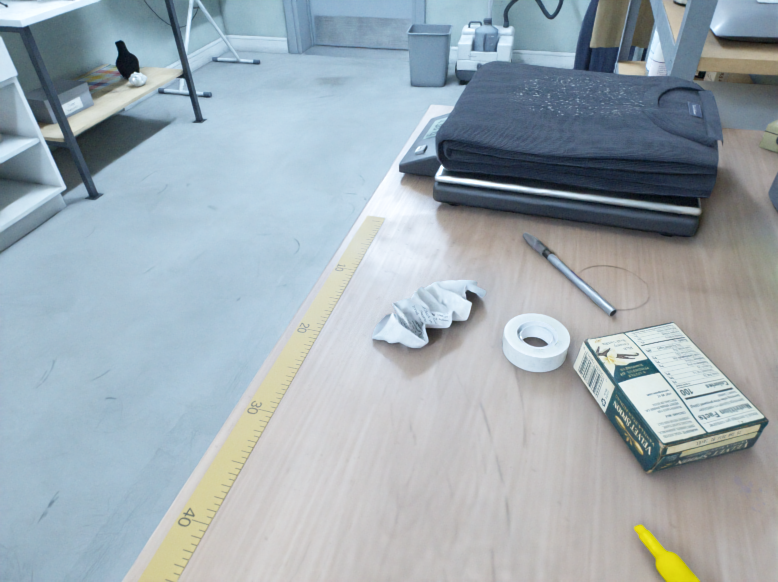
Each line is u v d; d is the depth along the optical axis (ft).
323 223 7.745
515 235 2.108
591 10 8.655
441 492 1.295
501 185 2.119
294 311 6.316
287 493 1.307
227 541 1.222
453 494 1.290
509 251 2.029
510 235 2.110
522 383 1.542
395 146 9.591
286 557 1.190
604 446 1.376
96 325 6.247
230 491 1.316
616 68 6.439
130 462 4.837
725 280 1.858
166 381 5.556
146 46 11.671
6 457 4.921
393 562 1.174
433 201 2.325
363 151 9.482
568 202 2.075
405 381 1.562
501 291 1.854
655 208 1.974
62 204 8.290
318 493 1.304
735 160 2.514
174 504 1.295
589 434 1.405
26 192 7.938
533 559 1.168
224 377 5.570
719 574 1.132
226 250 7.312
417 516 1.251
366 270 1.970
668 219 1.980
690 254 1.977
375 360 1.629
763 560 1.151
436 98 11.273
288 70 12.980
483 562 1.167
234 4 13.692
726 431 1.268
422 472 1.337
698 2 2.698
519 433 1.414
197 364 5.723
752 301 1.772
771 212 2.170
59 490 4.649
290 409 1.500
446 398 1.510
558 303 1.797
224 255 7.225
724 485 1.284
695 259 1.953
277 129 10.335
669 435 1.257
